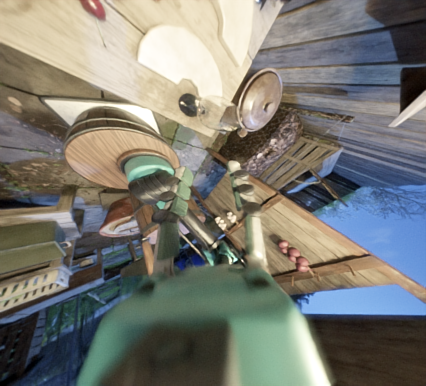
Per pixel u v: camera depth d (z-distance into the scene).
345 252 0.576
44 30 0.168
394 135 0.745
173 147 1.132
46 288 0.928
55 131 0.677
